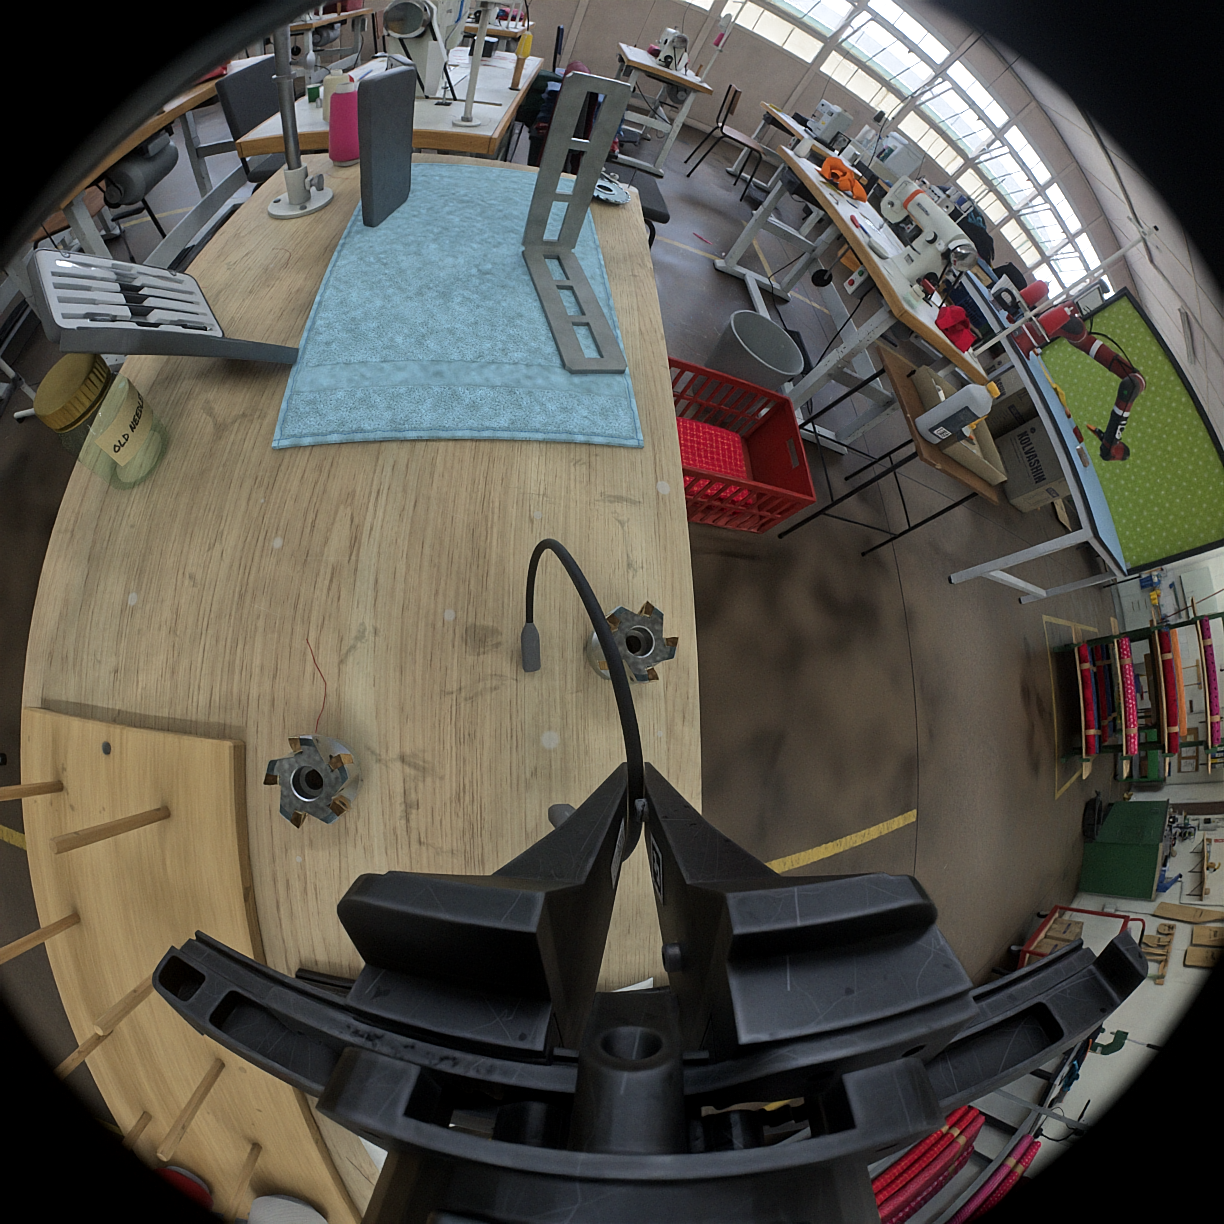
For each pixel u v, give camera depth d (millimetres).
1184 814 1922
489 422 278
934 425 792
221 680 195
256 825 185
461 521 262
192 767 165
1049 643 2291
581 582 133
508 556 267
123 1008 69
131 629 176
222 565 206
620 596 284
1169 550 1072
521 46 639
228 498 214
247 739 194
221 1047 120
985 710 1709
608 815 86
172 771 160
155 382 201
